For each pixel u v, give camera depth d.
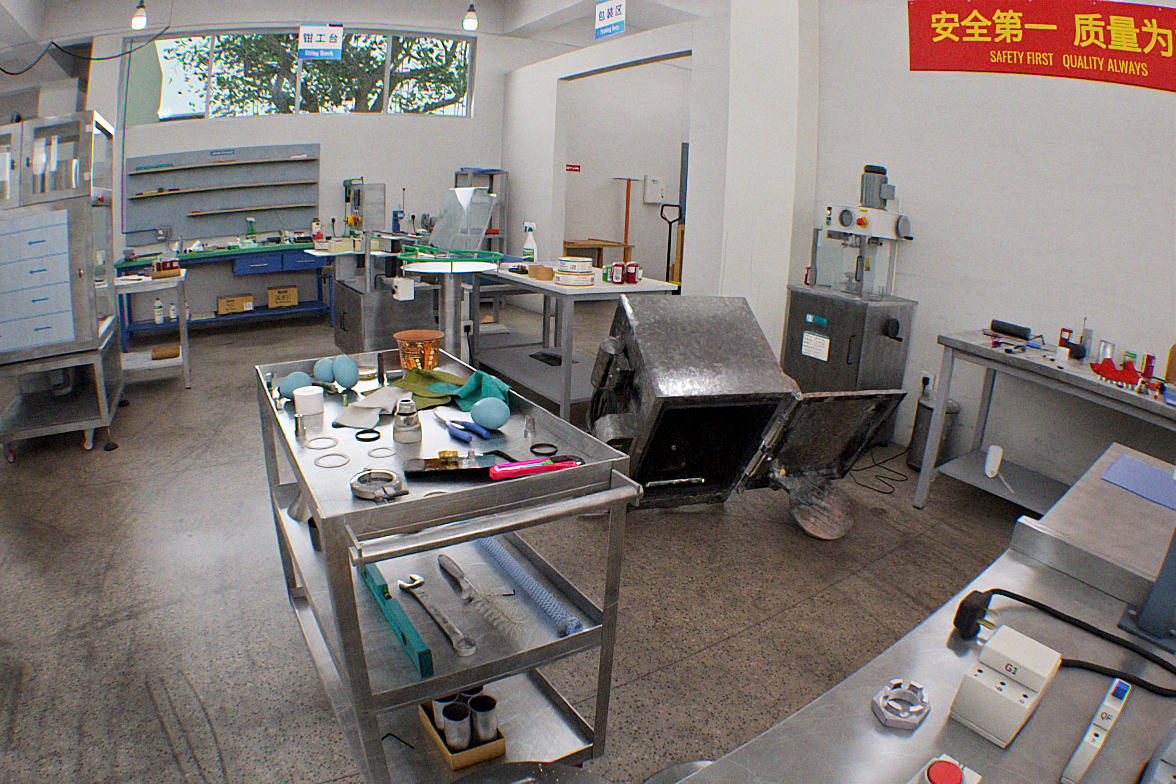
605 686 1.179
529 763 0.892
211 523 2.320
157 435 3.152
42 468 2.574
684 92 8.297
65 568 1.828
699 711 1.560
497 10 6.564
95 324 2.706
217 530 2.275
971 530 2.493
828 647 1.802
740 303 2.497
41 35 3.923
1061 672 0.453
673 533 2.505
